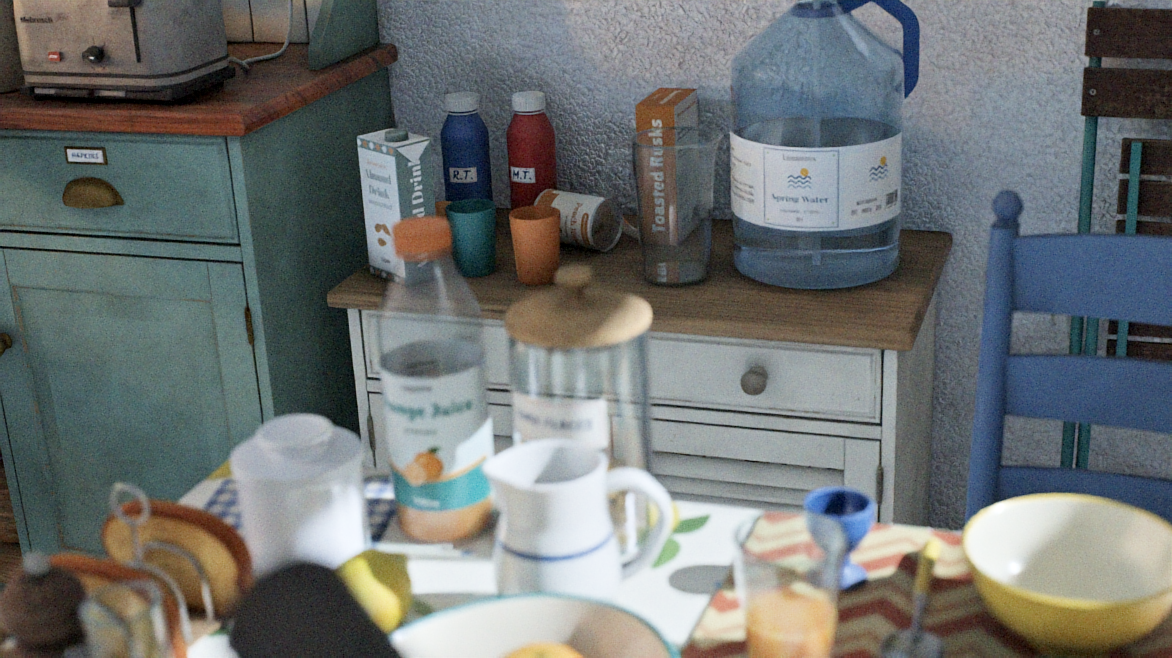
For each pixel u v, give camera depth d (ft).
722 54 7.856
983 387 5.238
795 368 6.832
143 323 7.635
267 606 1.135
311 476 3.890
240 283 7.362
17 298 7.856
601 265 7.541
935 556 3.843
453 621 3.335
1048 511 3.723
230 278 7.371
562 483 3.725
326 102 7.817
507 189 8.508
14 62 7.693
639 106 7.562
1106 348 7.756
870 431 6.823
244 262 7.313
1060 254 5.072
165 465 7.911
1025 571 3.698
